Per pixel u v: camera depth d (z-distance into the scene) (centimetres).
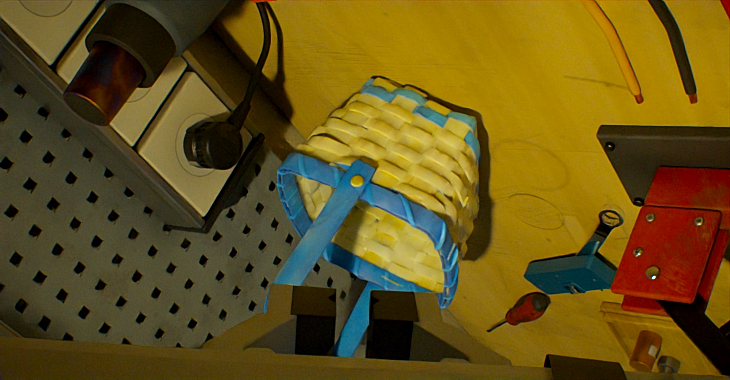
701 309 65.1
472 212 83.8
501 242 96.3
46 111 75.5
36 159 72.1
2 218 70.3
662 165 71.8
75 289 75.4
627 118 71.0
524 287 102.5
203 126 75.8
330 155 75.3
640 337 95.3
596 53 66.6
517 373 16.5
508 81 73.8
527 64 71.1
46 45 66.6
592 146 75.9
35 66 66.2
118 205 77.9
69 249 74.8
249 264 92.8
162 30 61.3
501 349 120.1
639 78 66.7
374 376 16.1
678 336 93.4
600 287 89.4
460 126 76.8
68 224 74.6
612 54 66.0
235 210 87.4
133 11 60.7
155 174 74.4
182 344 83.8
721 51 61.0
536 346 114.4
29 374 15.3
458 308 115.3
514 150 81.5
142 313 80.5
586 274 88.3
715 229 65.8
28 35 65.5
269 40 78.6
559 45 67.7
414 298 21.1
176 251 82.7
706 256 64.9
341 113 78.3
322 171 74.0
